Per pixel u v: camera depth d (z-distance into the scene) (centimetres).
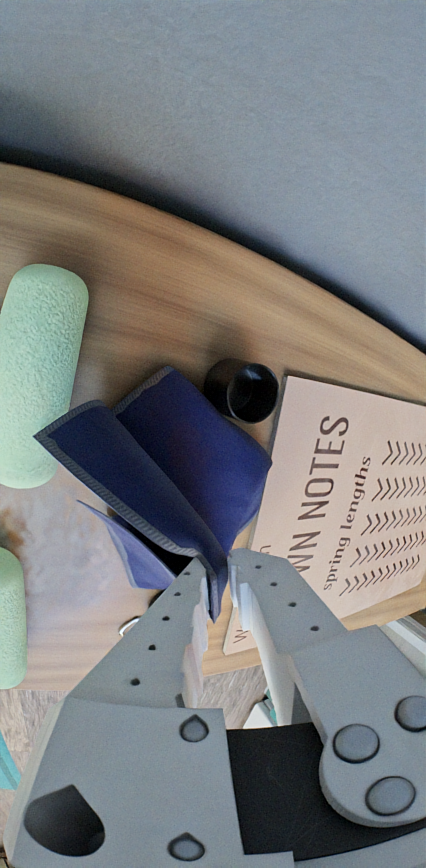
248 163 11.7
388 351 23.4
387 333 22.9
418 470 28.5
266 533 21.2
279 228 17.1
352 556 26.7
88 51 5.5
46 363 10.6
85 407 12.5
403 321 25.8
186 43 5.5
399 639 154.5
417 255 14.8
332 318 20.2
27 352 10.2
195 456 16.2
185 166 12.8
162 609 7.6
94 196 12.4
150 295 14.9
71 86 7.4
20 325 9.9
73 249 12.7
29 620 15.6
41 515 14.8
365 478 24.7
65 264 12.8
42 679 16.6
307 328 19.5
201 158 12.0
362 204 12.4
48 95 7.7
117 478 10.9
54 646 16.6
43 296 10.0
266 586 8.3
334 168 10.5
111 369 14.9
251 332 17.8
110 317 14.3
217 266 16.0
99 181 15.2
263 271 17.2
